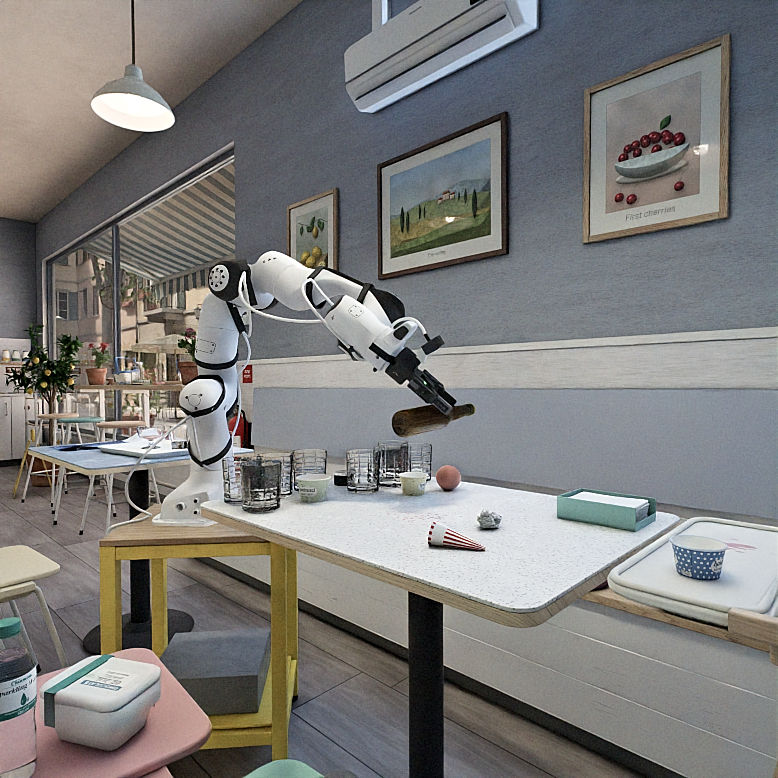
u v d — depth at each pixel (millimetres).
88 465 1702
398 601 1891
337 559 821
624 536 888
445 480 1249
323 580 2186
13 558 1647
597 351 1884
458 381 2309
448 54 2149
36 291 7214
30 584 1475
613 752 1408
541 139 2027
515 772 1366
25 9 3101
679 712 1258
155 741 799
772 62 1525
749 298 1572
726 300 1613
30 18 3178
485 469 2133
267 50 3295
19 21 3203
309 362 3039
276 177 3249
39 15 3152
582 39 1910
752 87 1559
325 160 2922
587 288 1911
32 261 7178
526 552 807
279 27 3203
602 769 1374
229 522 1048
